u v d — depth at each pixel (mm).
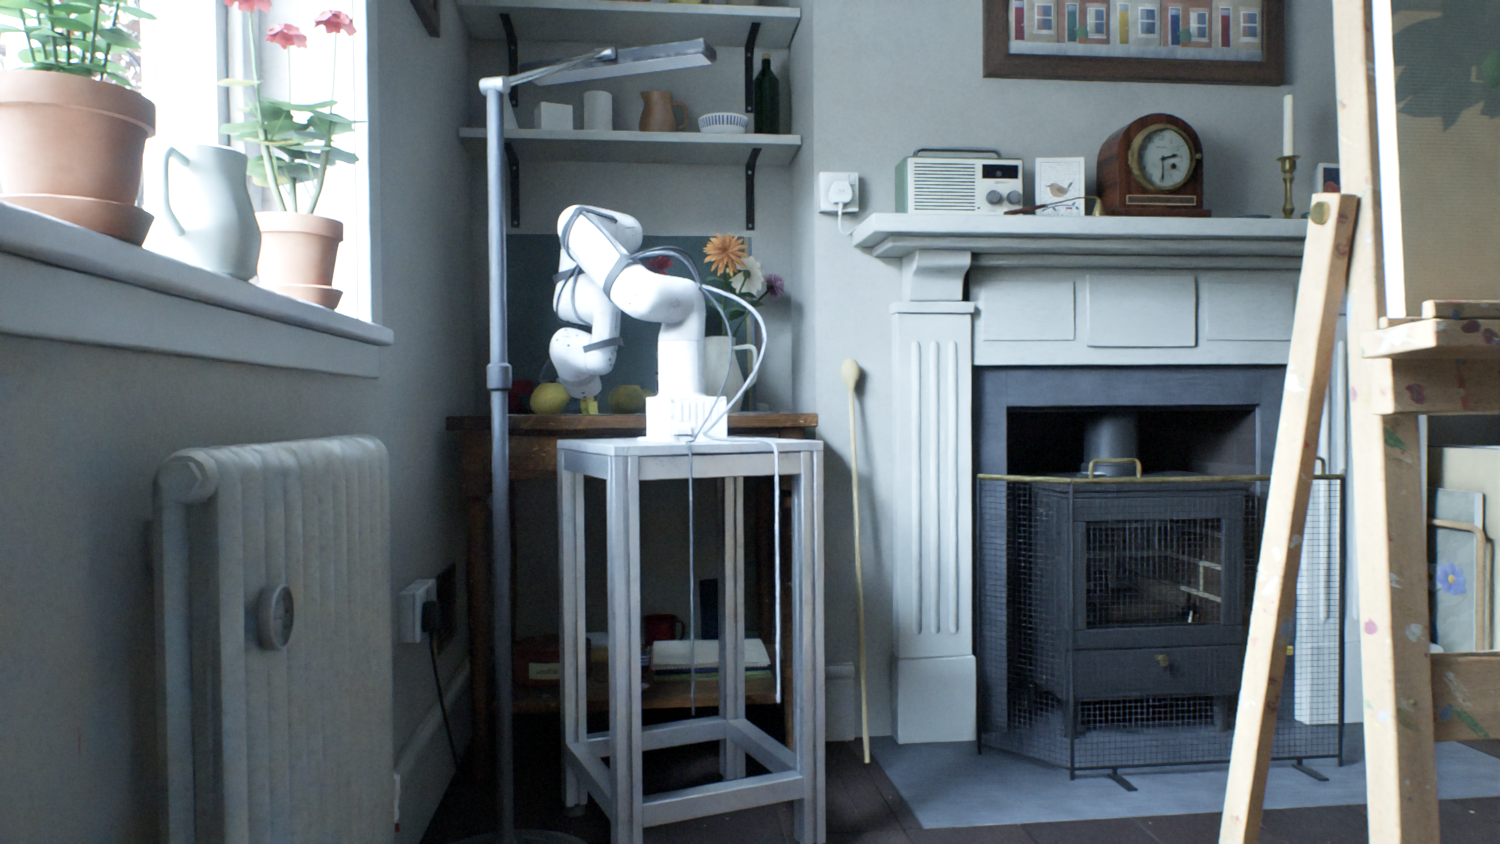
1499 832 1739
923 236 2099
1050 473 2474
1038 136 2290
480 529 1993
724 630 1960
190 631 804
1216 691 2253
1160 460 2657
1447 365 938
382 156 1614
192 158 917
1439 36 931
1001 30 2249
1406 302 913
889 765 2091
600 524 2545
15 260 631
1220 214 2343
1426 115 925
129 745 797
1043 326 2259
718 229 2562
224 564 762
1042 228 2084
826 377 2247
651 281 1642
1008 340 2255
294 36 1278
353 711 1089
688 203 2552
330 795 1000
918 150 2188
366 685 1135
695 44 1870
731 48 2556
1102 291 2267
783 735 2289
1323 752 2148
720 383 2259
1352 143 993
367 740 1137
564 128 2362
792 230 2553
